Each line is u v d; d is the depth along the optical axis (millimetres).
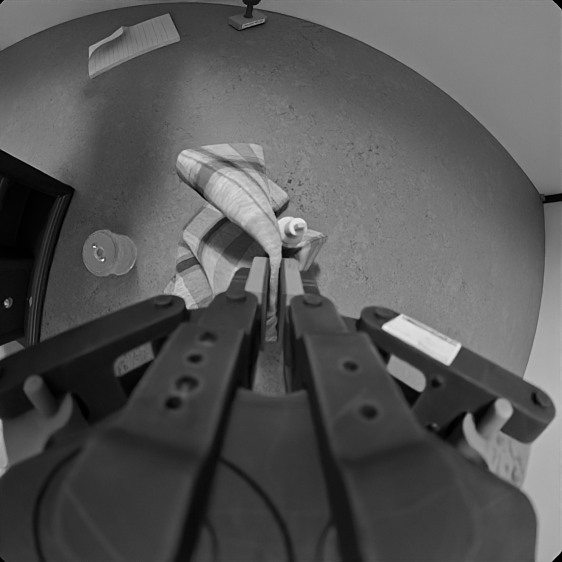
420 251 324
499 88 232
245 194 108
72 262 230
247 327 52
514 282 400
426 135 322
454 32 174
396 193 311
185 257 248
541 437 299
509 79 193
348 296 302
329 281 296
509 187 389
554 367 353
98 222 235
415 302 326
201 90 248
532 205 428
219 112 256
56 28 146
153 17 210
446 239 336
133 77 224
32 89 172
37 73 166
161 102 239
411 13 179
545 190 413
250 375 65
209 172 116
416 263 323
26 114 179
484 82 245
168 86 238
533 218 429
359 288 305
